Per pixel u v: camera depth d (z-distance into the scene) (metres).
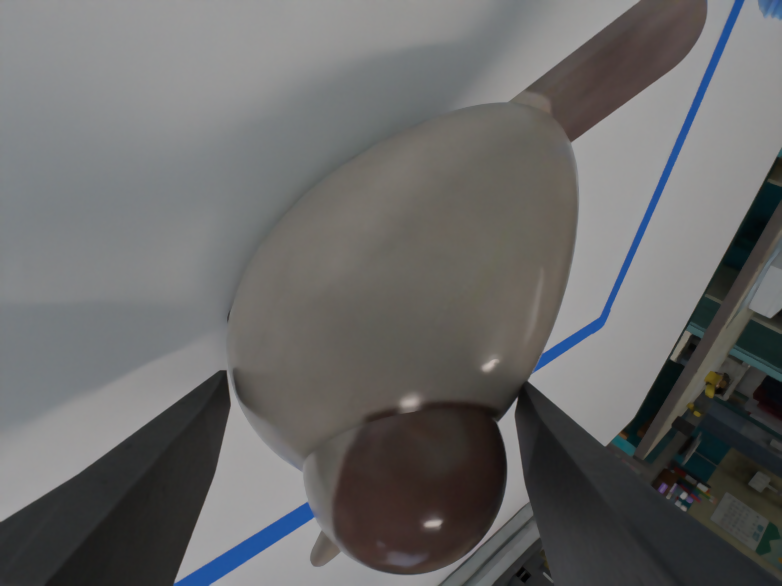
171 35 0.091
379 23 0.120
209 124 0.104
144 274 0.110
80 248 0.098
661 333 0.562
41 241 0.093
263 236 0.127
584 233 0.268
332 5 0.109
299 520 0.210
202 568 0.179
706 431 3.250
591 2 0.173
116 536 0.074
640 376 0.604
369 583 0.308
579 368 0.394
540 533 0.102
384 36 0.123
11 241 0.089
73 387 0.112
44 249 0.094
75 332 0.106
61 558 0.063
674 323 0.589
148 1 0.086
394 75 0.131
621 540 0.075
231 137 0.109
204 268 0.120
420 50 0.132
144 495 0.080
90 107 0.088
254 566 0.204
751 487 3.128
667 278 0.452
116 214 0.100
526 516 0.496
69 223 0.095
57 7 0.078
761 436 3.544
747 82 0.338
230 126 0.107
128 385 0.121
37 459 0.114
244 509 0.179
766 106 0.404
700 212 0.419
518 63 0.162
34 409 0.108
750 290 1.212
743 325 1.611
